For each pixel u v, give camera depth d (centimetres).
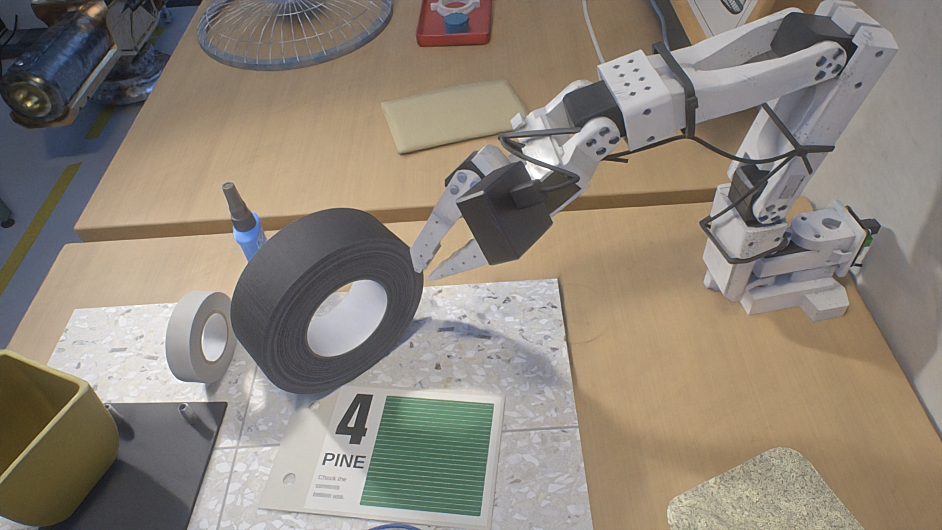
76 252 65.1
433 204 67.2
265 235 65.3
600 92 39.3
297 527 44.9
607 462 47.2
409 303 52.4
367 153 73.5
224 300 53.2
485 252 35.6
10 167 225.1
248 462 48.4
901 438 47.3
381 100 80.6
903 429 47.7
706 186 66.8
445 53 87.5
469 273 60.4
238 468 48.1
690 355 53.0
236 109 81.0
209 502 46.5
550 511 44.8
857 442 47.3
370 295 51.9
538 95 79.5
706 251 54.5
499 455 47.7
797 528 43.0
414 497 45.7
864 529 42.7
